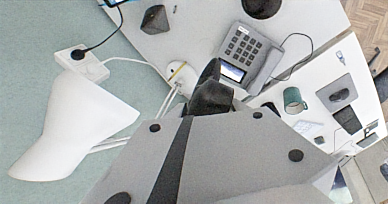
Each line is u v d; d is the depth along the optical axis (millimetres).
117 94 206
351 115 743
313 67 535
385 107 2290
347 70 581
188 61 415
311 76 554
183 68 404
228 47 388
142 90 313
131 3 249
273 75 516
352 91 653
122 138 109
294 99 484
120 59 259
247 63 420
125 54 287
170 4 311
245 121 65
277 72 513
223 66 396
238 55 403
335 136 881
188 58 410
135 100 265
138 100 277
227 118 64
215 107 91
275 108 582
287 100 490
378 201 1453
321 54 514
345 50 528
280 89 555
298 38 466
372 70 1645
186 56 405
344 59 545
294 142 51
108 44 221
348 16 1243
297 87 568
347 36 500
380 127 1036
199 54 415
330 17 452
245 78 433
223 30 399
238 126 59
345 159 1050
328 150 1008
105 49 205
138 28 298
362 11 1244
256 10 336
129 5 249
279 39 454
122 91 228
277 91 558
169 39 359
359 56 559
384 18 1331
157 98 365
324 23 458
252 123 64
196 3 338
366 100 734
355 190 1903
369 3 1217
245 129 57
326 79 579
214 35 399
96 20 184
